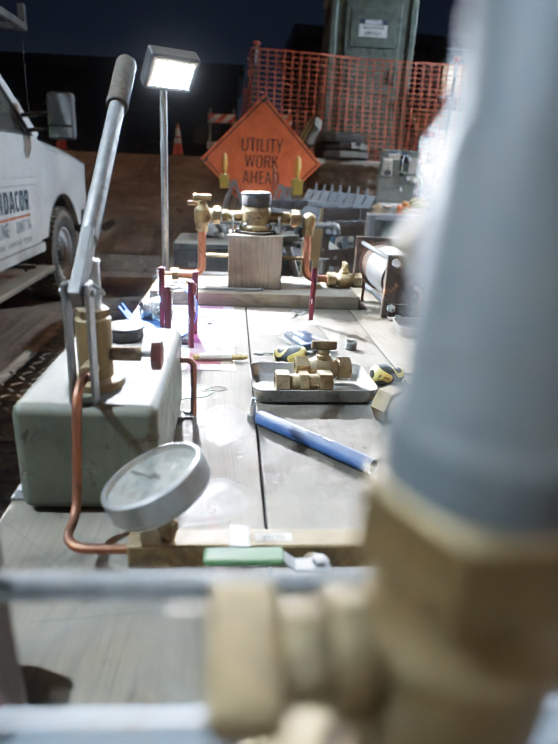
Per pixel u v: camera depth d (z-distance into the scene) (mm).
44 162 4328
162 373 665
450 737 100
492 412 82
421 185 4865
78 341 591
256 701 99
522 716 98
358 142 6658
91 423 569
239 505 638
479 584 86
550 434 81
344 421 865
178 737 175
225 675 104
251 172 5954
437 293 85
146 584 214
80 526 586
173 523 489
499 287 76
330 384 923
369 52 7107
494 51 73
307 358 984
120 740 173
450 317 83
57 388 603
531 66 70
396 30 7019
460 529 87
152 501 433
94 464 586
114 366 675
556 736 178
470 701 96
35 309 4656
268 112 5766
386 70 7173
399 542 96
